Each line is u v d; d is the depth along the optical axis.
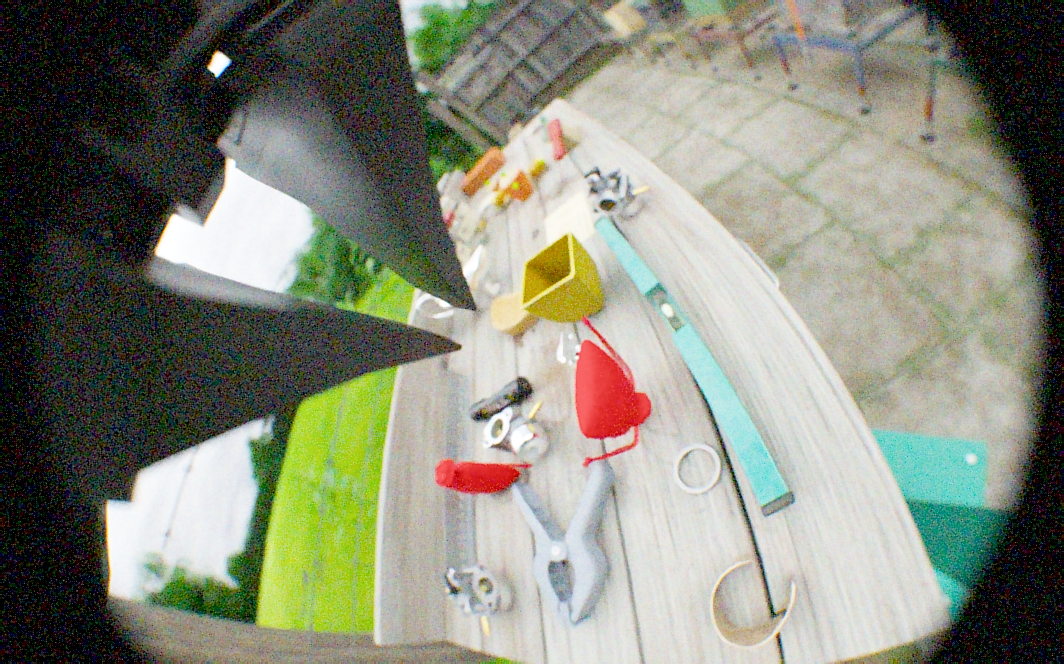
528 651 0.233
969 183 0.353
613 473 0.273
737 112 1.330
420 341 0.068
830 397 0.169
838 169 0.792
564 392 0.391
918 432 0.401
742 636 0.122
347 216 0.057
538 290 0.420
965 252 0.370
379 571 0.328
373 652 0.355
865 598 0.085
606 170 0.552
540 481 0.352
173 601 8.985
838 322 0.691
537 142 0.971
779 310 0.229
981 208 0.323
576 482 0.316
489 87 2.193
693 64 1.821
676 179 1.523
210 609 11.627
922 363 0.442
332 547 3.169
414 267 0.070
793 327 0.213
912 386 0.451
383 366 0.057
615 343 0.365
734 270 0.281
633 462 0.280
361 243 0.069
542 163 0.747
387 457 0.454
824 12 0.520
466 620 0.312
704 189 1.342
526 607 0.270
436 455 0.525
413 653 0.399
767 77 1.211
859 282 0.661
